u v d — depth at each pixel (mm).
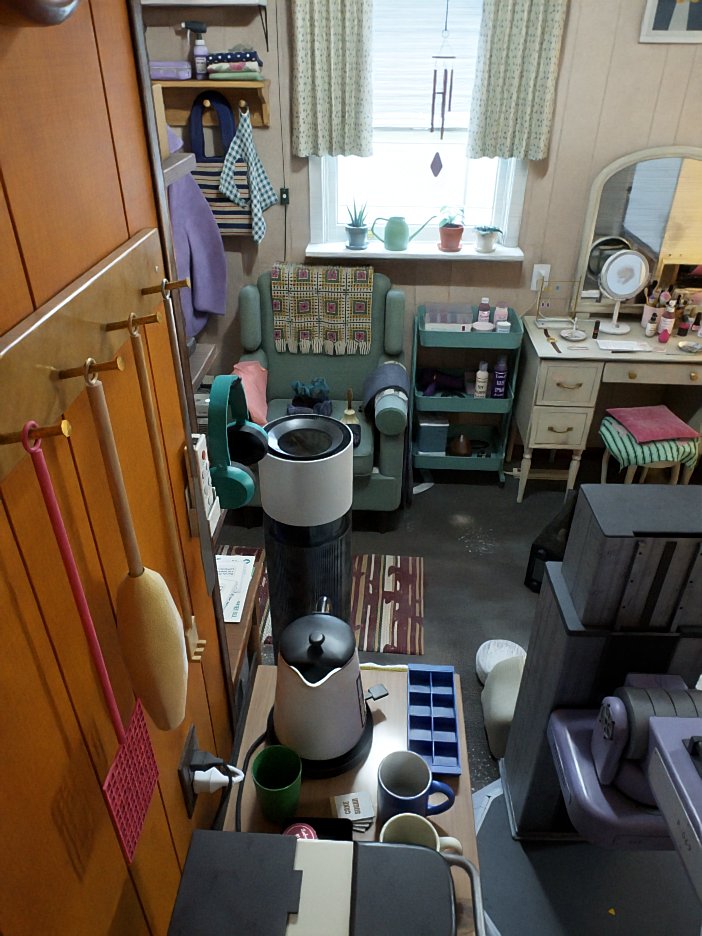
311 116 2573
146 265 641
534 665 1403
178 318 779
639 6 2381
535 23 2340
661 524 1100
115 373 615
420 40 2436
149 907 764
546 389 2735
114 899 656
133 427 665
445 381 3084
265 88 2528
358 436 2671
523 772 1482
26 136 450
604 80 2509
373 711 1178
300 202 2807
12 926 467
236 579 1537
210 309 2978
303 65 2447
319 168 2719
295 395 2794
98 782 613
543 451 3381
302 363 2968
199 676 952
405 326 3076
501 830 1551
